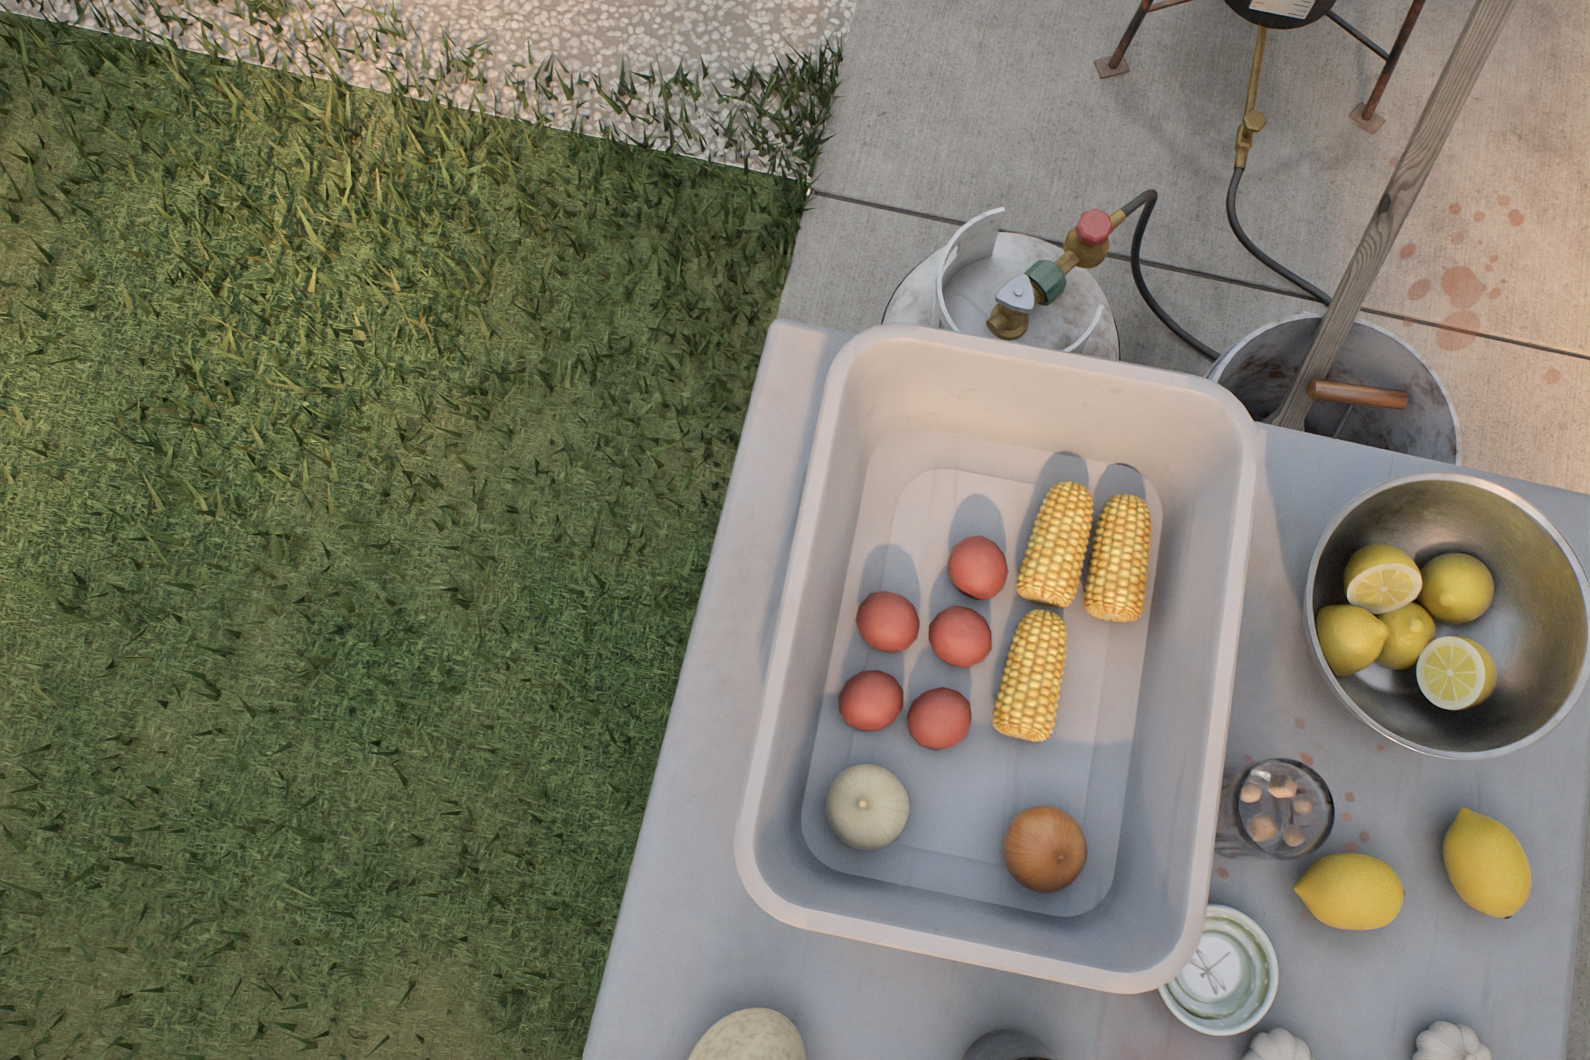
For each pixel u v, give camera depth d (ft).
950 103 6.617
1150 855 3.177
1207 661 3.103
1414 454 5.235
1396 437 5.355
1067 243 5.031
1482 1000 3.291
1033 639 3.362
